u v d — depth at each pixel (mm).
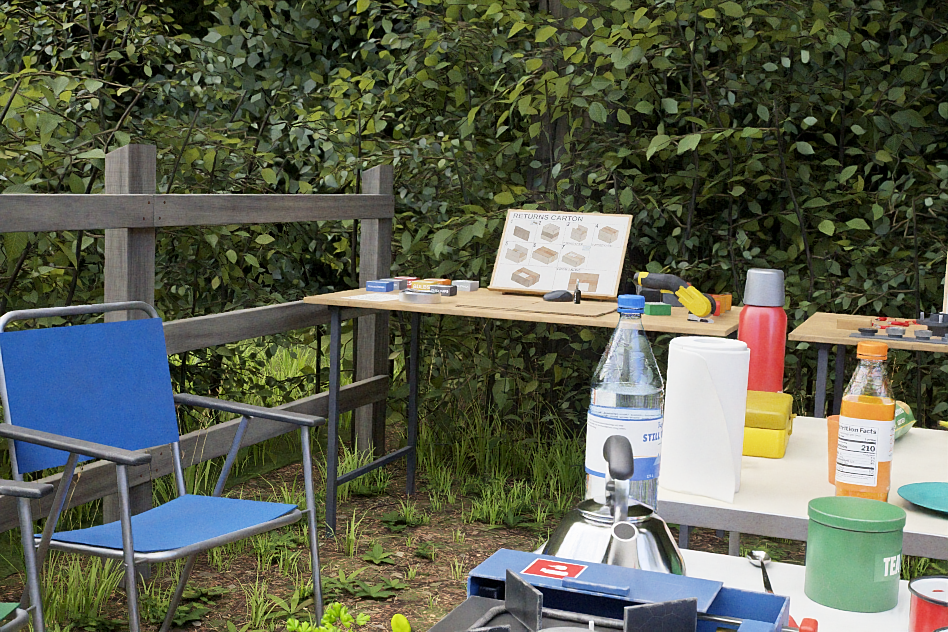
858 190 4501
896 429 2234
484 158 5962
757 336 2401
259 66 9854
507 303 3872
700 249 6054
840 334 3443
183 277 4862
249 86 8813
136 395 2814
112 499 3422
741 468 2026
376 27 9119
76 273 3887
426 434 5104
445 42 5123
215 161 4619
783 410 2112
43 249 3923
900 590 1434
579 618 1074
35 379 2600
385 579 3539
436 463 5012
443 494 4577
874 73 5250
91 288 4704
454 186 4899
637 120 5620
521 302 3920
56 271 3994
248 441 3912
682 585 1130
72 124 3629
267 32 8270
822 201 4731
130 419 2791
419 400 4941
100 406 2728
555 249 4246
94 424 2708
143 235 3396
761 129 4482
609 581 1133
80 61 10536
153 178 3419
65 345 2673
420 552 3791
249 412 2782
